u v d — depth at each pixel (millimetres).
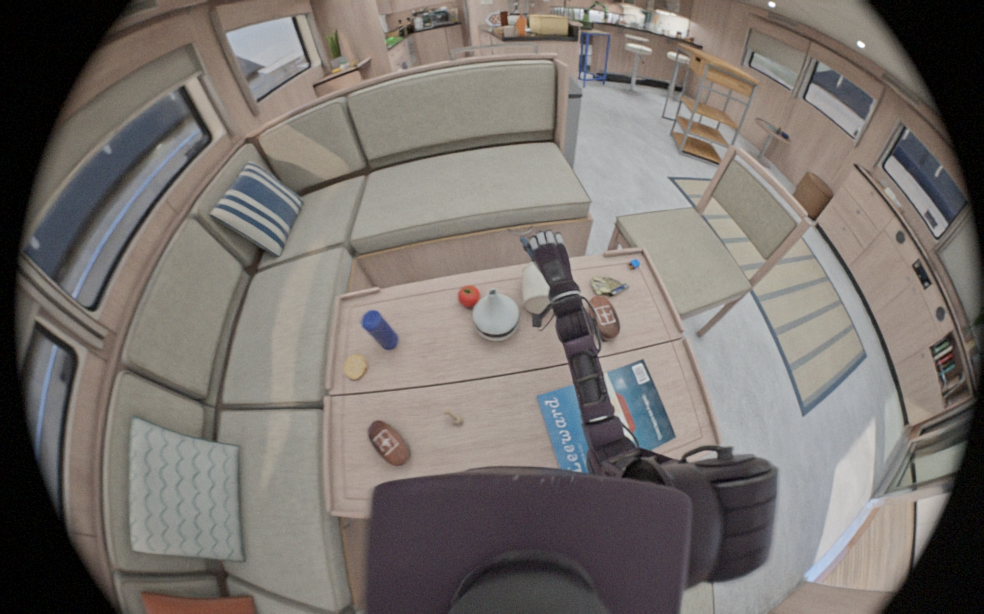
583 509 111
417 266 1252
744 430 939
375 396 636
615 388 605
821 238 1522
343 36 1578
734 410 994
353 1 1285
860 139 801
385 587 92
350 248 1090
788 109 1549
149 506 226
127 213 981
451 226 1063
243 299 1042
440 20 3390
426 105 1056
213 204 744
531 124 1215
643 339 664
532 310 701
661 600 78
